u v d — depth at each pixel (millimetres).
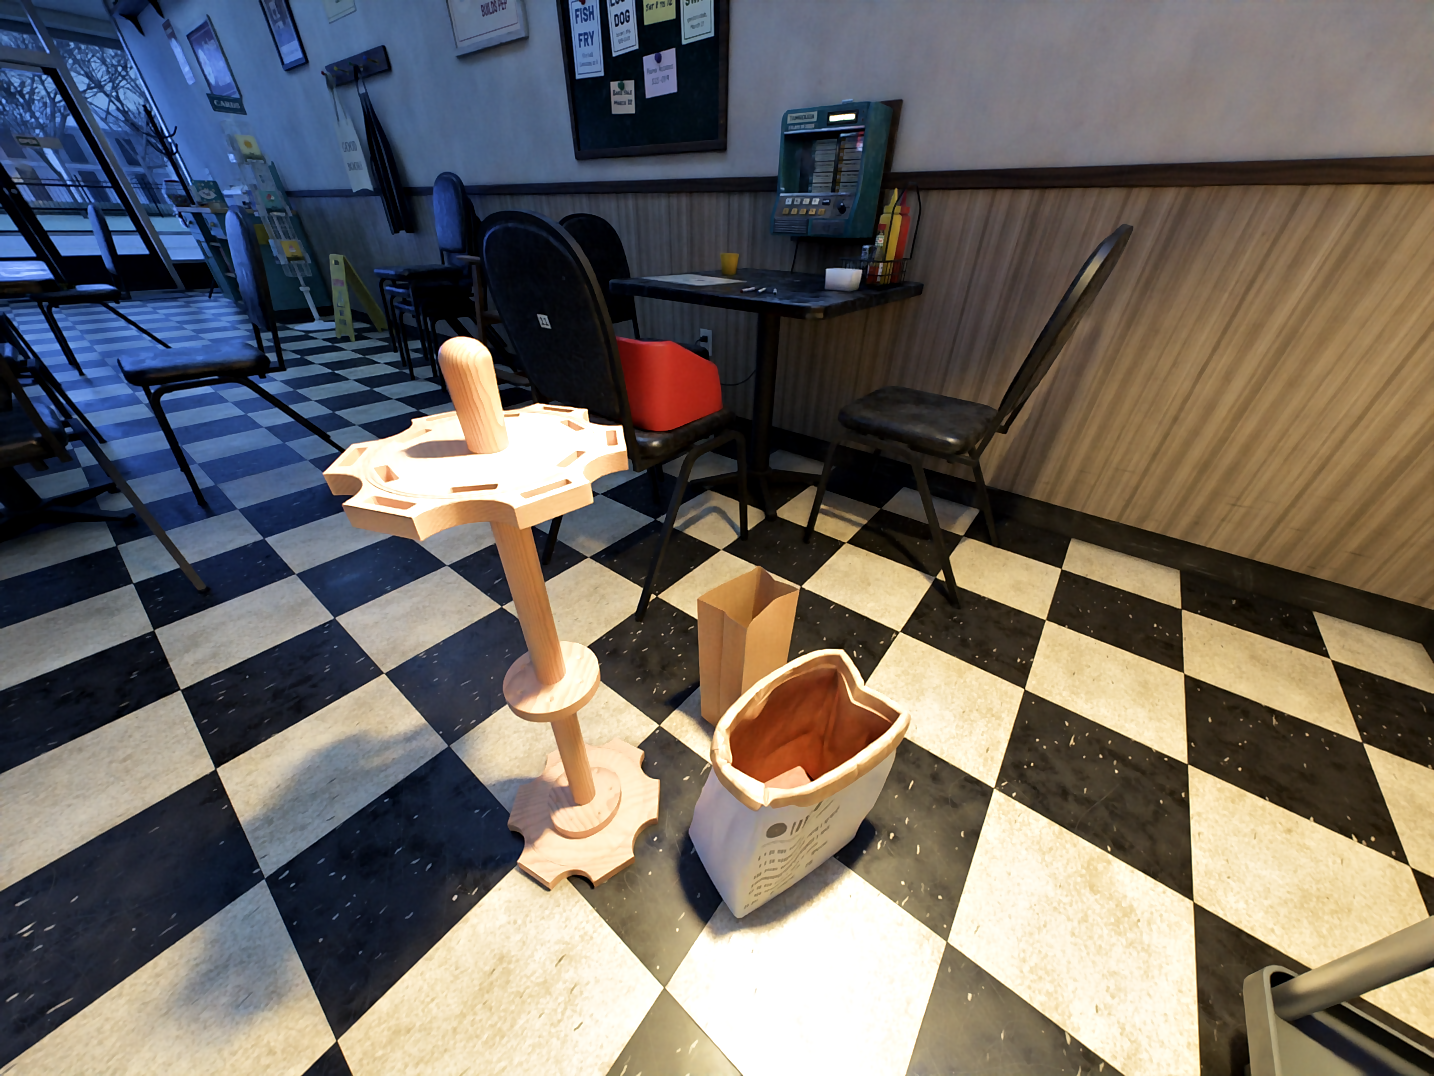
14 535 1532
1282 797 929
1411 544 1222
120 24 5194
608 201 2279
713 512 1789
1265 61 1051
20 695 1064
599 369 995
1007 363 1584
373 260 3996
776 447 2306
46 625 1242
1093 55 1193
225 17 3743
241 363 1720
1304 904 782
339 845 826
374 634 1239
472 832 847
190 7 4028
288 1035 635
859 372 1900
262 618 1279
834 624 1304
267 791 900
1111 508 1583
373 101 3059
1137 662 1211
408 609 1319
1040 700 1108
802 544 1623
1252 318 1220
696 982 687
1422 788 950
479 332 2515
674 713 1059
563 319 961
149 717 1025
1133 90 1179
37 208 5282
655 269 2285
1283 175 1091
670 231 2144
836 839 809
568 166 2338
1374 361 1134
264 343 3881
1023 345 1536
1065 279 1405
